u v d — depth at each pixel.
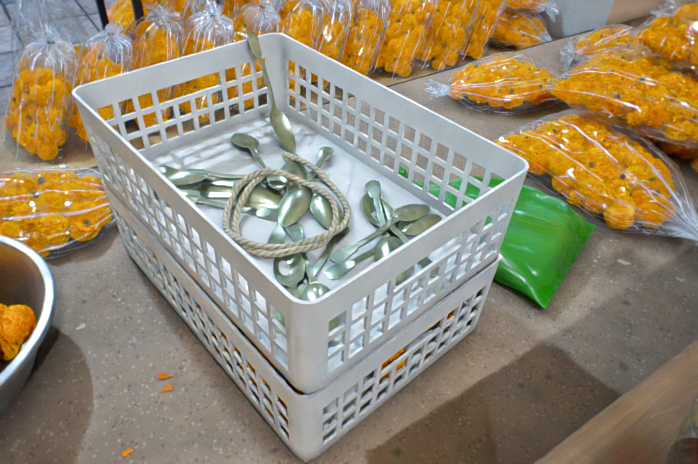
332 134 0.970
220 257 0.603
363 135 0.907
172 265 0.757
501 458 0.726
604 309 0.934
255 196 0.826
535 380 0.820
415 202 0.859
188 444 0.722
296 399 0.601
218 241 0.577
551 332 0.891
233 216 0.797
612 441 0.417
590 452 0.410
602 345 0.875
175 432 0.734
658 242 1.073
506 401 0.791
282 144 0.937
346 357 0.603
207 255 0.628
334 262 0.710
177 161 0.916
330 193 0.867
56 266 0.956
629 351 0.869
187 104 1.523
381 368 0.739
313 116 1.389
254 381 0.744
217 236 0.572
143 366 0.810
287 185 0.848
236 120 1.007
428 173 0.827
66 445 0.714
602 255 1.038
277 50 0.984
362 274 0.525
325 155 0.924
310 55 0.927
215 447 0.721
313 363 0.561
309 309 0.500
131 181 0.738
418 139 0.814
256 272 0.533
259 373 0.660
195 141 0.965
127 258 0.978
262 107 1.033
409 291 0.625
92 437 0.724
